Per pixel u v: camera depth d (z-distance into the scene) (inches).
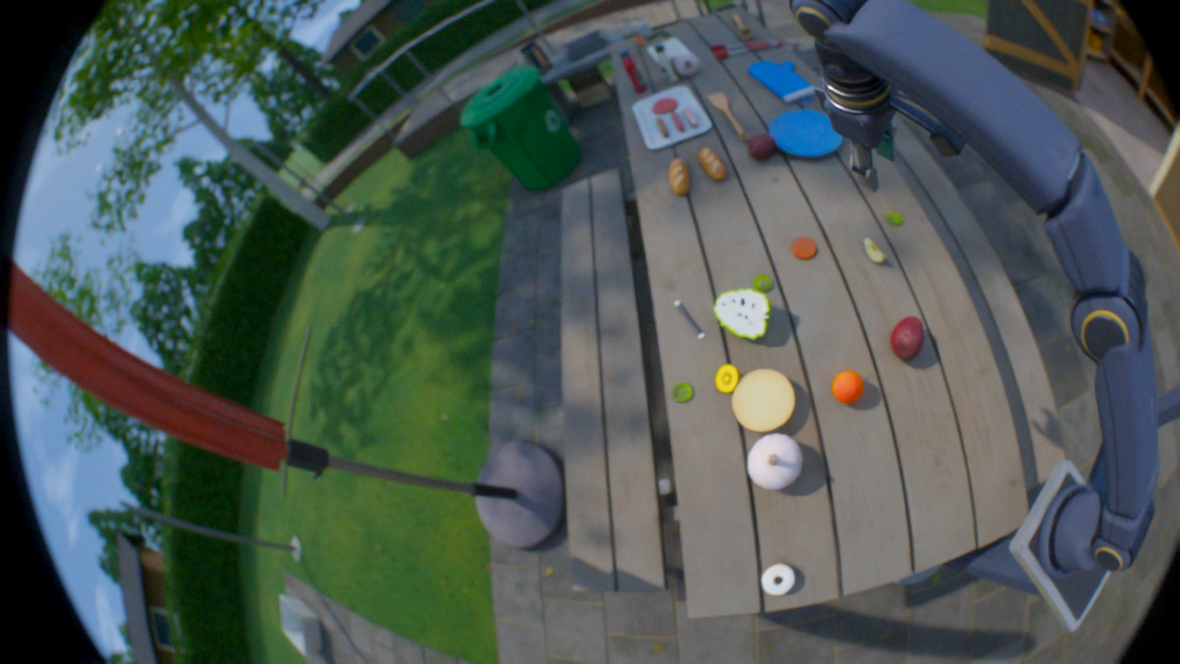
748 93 42.36
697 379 30.73
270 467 25.75
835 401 25.30
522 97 73.41
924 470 20.07
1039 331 35.57
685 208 38.40
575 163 96.16
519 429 71.10
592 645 48.28
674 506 39.56
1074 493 7.23
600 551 38.89
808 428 25.44
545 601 54.61
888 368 24.25
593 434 45.37
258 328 172.55
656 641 45.32
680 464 28.44
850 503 21.84
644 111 48.47
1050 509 8.20
